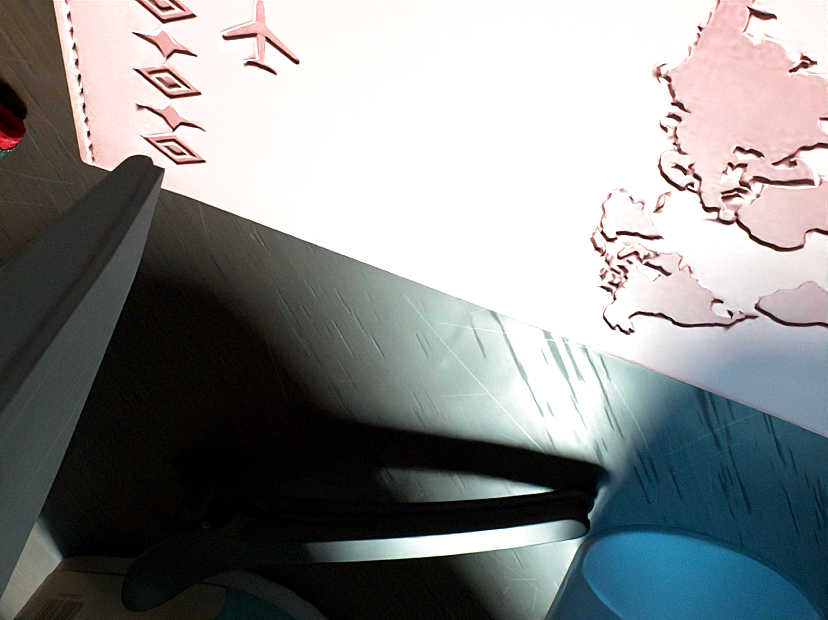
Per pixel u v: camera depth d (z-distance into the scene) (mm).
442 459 264
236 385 277
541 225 179
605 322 190
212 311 259
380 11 162
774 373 182
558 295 189
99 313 91
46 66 221
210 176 204
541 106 163
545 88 160
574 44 153
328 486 294
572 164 168
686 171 161
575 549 269
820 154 150
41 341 78
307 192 196
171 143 201
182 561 295
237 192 204
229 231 235
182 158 204
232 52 179
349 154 185
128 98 197
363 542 266
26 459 85
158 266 254
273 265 237
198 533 287
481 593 303
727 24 143
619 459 237
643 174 164
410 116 174
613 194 169
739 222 164
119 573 374
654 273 177
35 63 222
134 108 199
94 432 326
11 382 74
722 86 149
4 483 81
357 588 330
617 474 241
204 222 236
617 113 158
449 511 261
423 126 174
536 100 162
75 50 196
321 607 350
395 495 284
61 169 243
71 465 349
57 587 384
